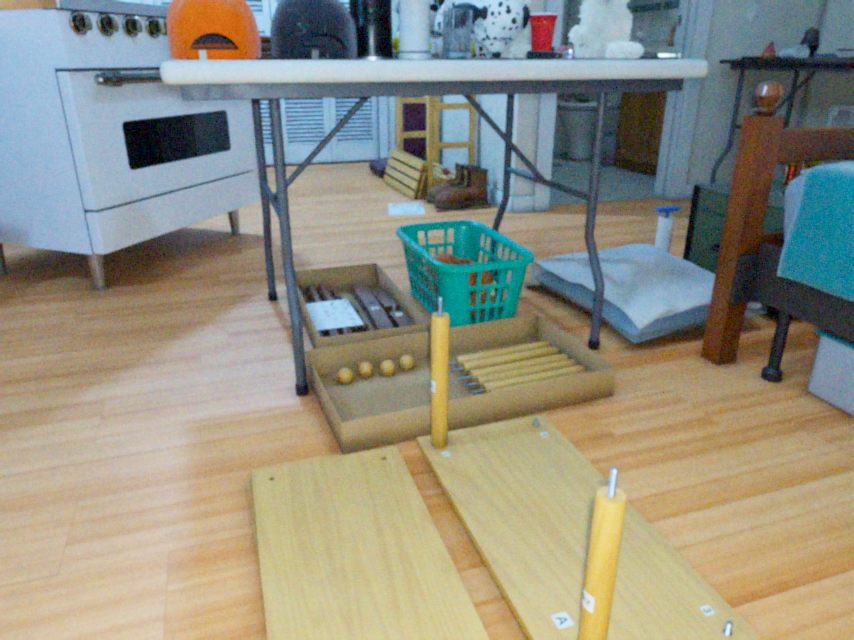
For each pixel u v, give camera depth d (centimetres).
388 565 95.1
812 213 139.2
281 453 127.8
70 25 183.3
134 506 112.7
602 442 131.3
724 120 350.4
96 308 202.7
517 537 98.7
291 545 99.1
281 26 125.0
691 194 359.7
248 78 119.0
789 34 343.9
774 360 154.6
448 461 117.4
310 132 473.6
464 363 157.8
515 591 88.6
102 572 98.2
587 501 106.7
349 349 159.5
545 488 109.9
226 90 123.0
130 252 261.8
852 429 135.7
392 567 94.7
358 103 163.1
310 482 113.9
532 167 185.0
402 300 191.8
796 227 143.1
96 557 101.1
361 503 108.4
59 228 209.0
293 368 163.0
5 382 156.2
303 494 110.7
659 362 165.9
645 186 396.1
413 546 98.8
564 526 101.0
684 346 175.1
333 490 111.7
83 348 174.6
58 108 191.4
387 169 409.1
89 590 94.8
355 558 96.5
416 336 165.4
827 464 124.0
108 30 193.3
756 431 135.1
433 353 114.5
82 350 173.4
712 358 165.3
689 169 354.6
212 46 136.6
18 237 217.4
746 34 335.5
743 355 169.7
